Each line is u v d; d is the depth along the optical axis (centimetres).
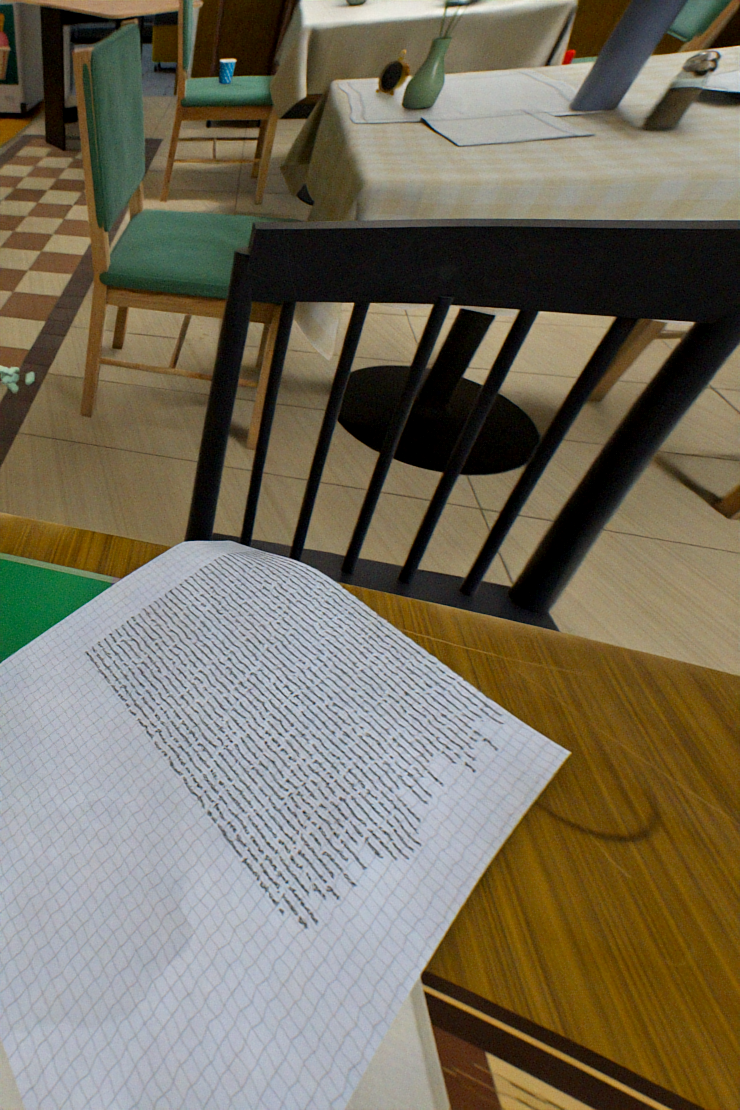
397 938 27.8
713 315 53.3
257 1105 24.6
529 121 118.3
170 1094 24.7
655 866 30.5
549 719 34.9
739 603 124.0
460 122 121.7
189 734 33.7
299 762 32.6
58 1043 25.6
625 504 142.5
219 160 294.2
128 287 141.2
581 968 27.9
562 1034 26.5
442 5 239.9
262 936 27.7
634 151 101.7
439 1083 25.2
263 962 27.1
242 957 27.2
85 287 238.3
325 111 155.4
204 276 136.3
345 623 38.7
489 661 37.3
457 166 103.5
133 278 139.3
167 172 301.4
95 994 26.5
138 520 141.2
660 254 51.7
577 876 30.0
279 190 315.8
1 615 39.8
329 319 111.3
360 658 36.9
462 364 153.8
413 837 30.5
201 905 28.4
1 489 150.7
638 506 142.0
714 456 153.9
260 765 32.5
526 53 228.0
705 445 156.9
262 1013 26.1
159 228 158.1
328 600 40.1
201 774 32.2
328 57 240.4
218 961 27.1
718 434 159.8
